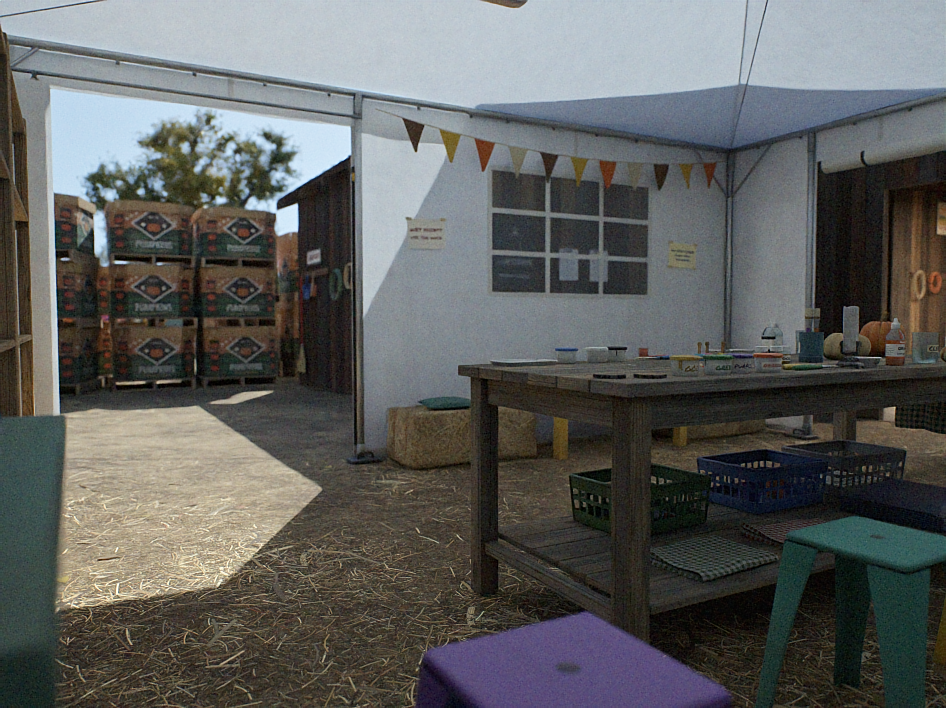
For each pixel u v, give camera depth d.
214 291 10.126
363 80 4.598
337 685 1.824
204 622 2.209
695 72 5.036
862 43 4.445
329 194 9.328
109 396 8.959
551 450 5.145
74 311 9.131
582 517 2.543
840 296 6.974
